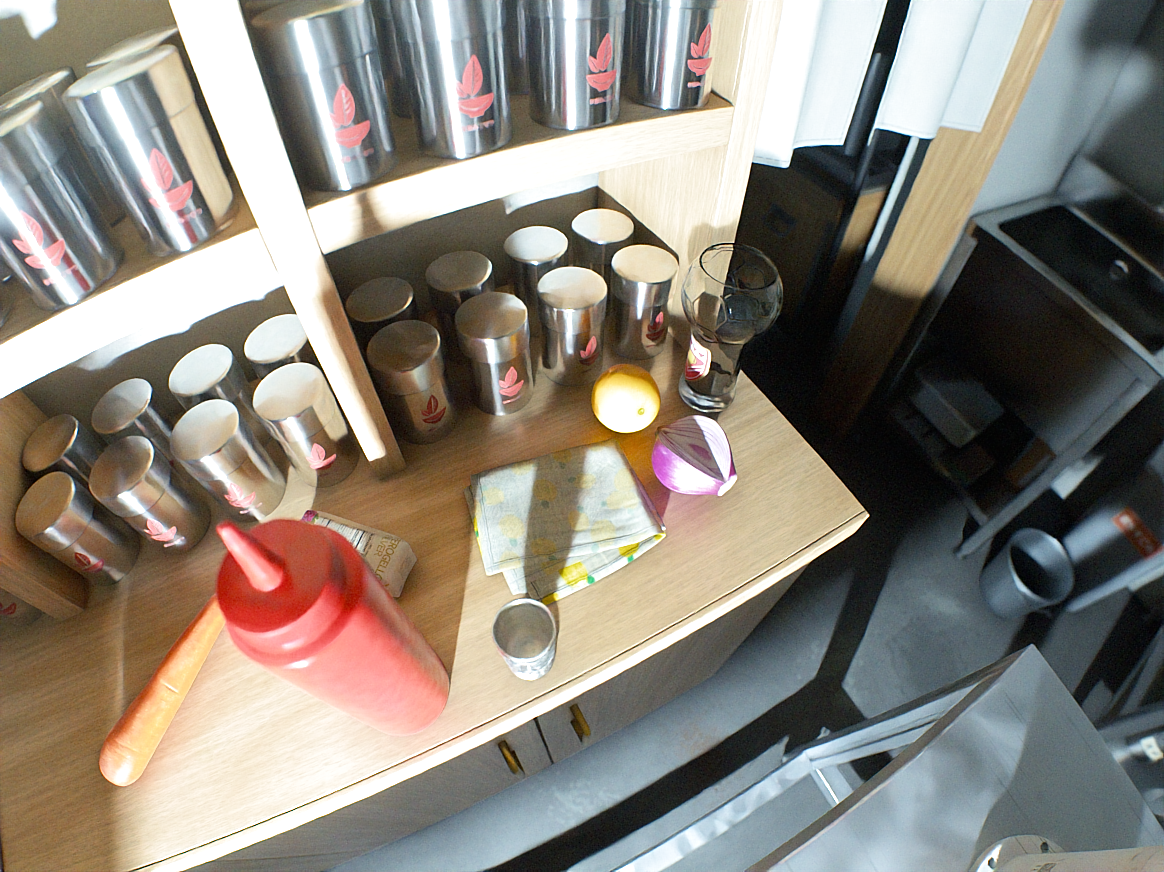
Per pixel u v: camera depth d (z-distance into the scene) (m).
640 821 0.945
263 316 0.549
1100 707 0.990
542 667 0.394
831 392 1.380
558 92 0.330
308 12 0.230
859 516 0.491
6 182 0.200
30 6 0.248
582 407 0.567
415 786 0.533
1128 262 0.882
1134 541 0.910
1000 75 0.626
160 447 0.473
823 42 0.507
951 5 0.512
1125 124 0.795
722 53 0.367
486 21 0.268
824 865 0.348
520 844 0.924
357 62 0.260
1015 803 0.357
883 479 1.361
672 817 0.947
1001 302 0.900
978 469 1.143
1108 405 0.770
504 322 0.486
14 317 0.264
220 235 0.293
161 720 0.367
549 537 0.475
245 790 0.362
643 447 0.538
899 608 1.164
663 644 0.447
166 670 0.382
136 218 0.262
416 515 0.498
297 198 0.293
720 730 1.037
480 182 0.344
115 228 0.312
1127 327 0.936
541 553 0.467
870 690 1.065
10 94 0.234
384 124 0.301
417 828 0.866
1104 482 1.150
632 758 1.012
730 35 0.351
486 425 0.555
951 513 1.299
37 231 0.227
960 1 0.505
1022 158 0.821
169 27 0.262
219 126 0.241
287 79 0.253
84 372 0.476
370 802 0.502
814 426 1.460
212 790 0.360
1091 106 0.793
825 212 1.207
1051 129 0.791
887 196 1.219
